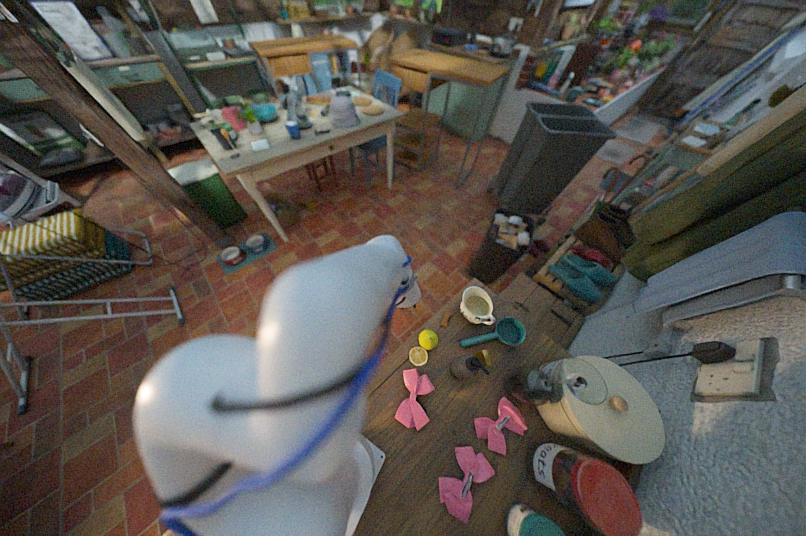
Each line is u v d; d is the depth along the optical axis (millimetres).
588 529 393
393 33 3354
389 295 192
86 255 1474
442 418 489
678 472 372
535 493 424
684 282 591
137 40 1934
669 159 1478
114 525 960
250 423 129
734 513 294
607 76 3045
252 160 1315
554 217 2220
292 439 121
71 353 1354
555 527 350
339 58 3402
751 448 328
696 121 1614
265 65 1975
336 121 1612
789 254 416
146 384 145
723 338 490
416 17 2970
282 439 121
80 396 1227
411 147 2452
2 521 956
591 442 392
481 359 531
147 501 1003
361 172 2579
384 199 2304
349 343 117
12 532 939
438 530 393
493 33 2550
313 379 112
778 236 458
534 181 1749
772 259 426
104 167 2485
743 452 331
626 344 731
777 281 428
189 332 1450
